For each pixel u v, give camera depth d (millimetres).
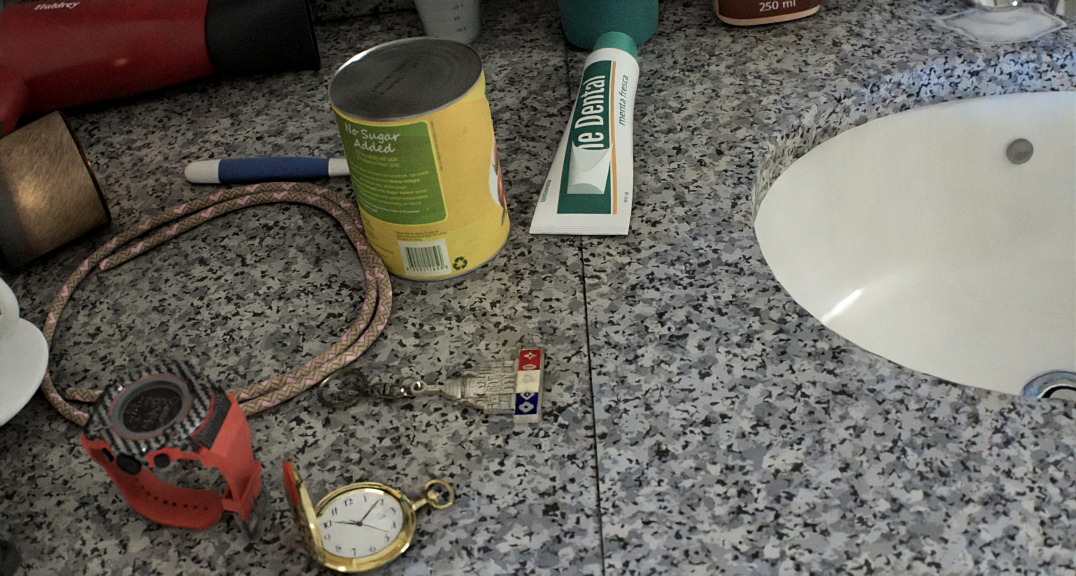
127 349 617
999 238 805
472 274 625
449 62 591
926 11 770
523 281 616
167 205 710
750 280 595
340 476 534
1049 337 766
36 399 597
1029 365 751
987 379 748
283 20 768
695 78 737
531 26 811
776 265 736
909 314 793
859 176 760
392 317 608
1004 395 516
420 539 502
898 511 479
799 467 504
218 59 771
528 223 651
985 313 787
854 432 514
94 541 521
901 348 774
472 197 601
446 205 595
